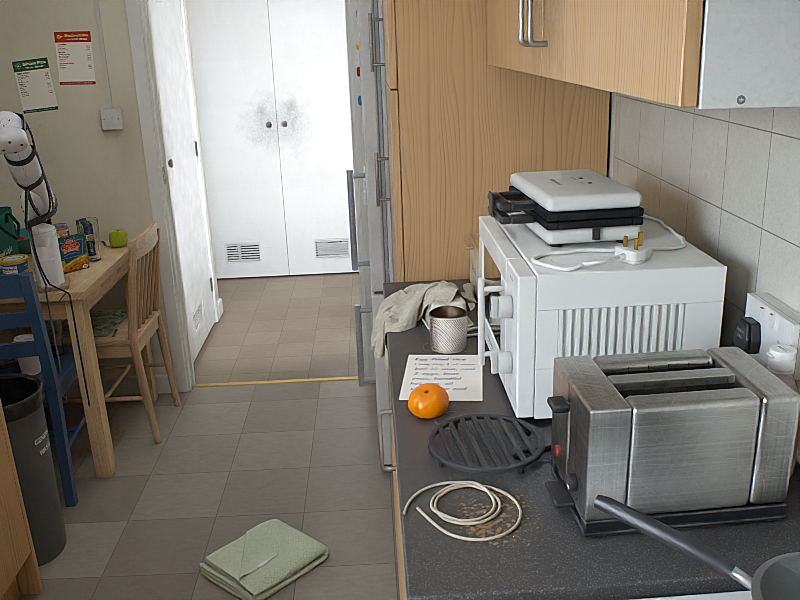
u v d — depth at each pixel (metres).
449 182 2.029
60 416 2.685
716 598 0.902
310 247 5.326
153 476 2.946
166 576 2.383
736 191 1.331
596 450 0.955
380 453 1.583
